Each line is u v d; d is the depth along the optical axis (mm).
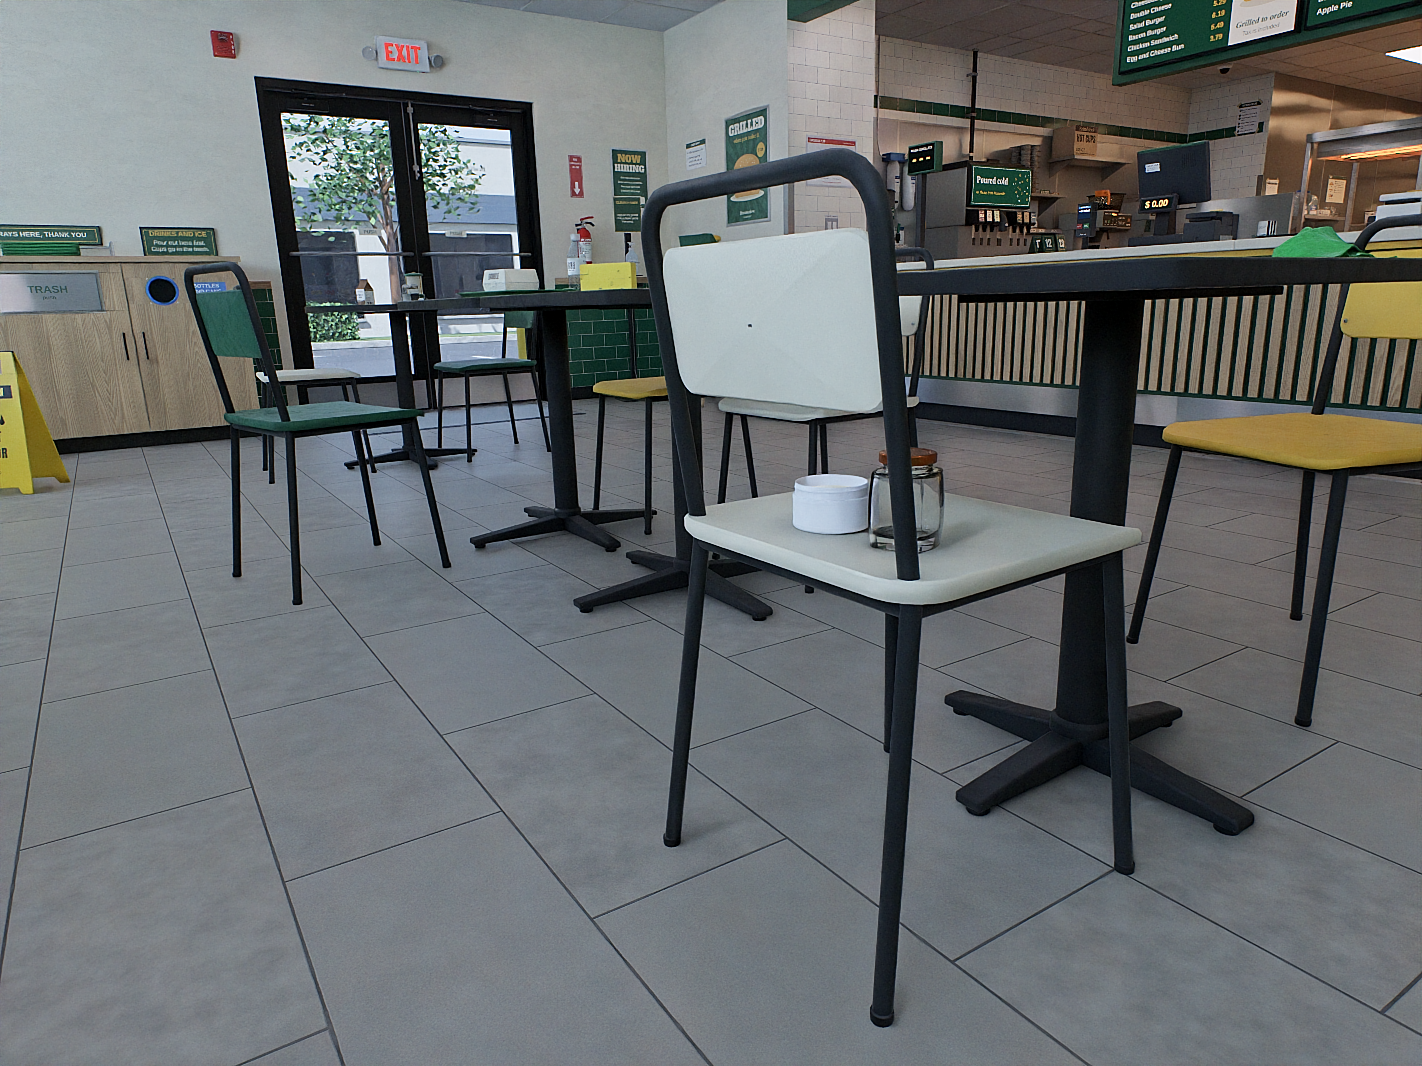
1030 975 1000
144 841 1303
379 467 4362
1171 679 1746
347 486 3910
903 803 900
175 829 1331
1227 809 1246
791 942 1061
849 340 830
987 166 7398
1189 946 1037
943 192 7562
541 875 1200
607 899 1147
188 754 1558
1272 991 967
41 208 5216
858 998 974
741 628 2083
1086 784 1383
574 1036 934
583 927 1097
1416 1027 915
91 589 2525
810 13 5726
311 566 2692
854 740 1541
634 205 6861
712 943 1063
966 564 911
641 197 7201
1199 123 9583
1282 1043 901
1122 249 4197
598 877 1192
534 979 1014
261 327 2190
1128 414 1276
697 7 6478
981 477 3720
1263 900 1111
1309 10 5019
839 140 6242
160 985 1021
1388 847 1208
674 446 2273
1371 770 1400
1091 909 1103
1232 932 1057
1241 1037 909
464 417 6201
